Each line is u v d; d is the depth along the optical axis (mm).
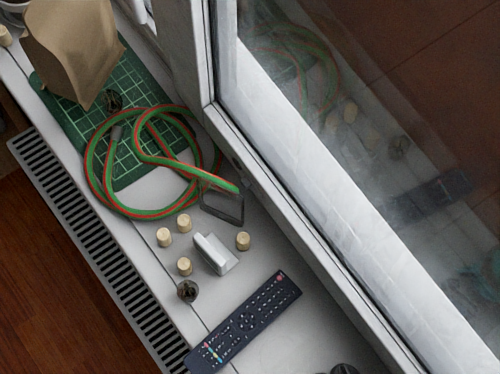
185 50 1273
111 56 1540
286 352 1408
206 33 1200
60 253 2362
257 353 1407
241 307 1408
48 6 1313
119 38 1579
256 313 1405
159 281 1442
